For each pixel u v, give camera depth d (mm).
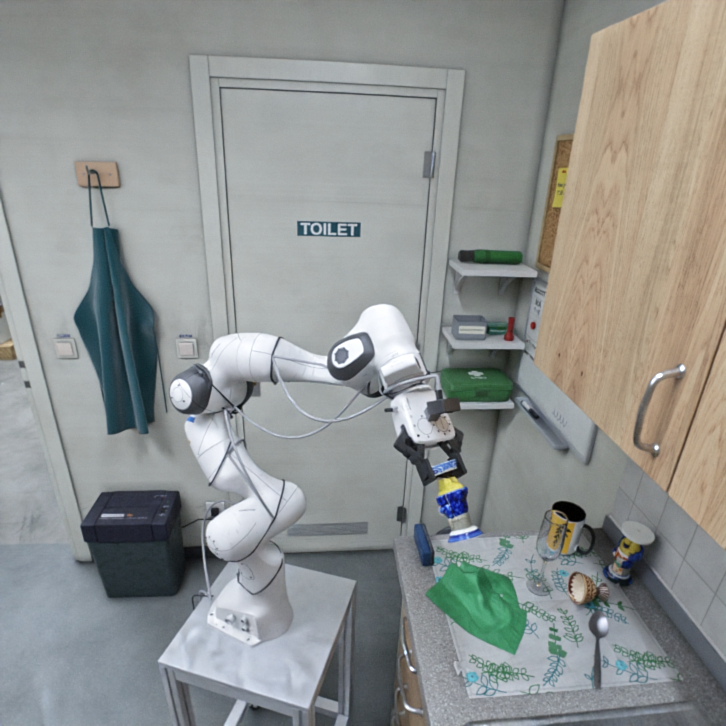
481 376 2027
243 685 1115
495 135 1763
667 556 1132
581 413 1521
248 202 1784
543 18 1621
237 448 1156
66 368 1976
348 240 1874
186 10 1524
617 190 812
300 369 1093
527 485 1944
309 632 1252
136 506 2116
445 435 880
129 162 1689
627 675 978
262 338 1058
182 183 1734
